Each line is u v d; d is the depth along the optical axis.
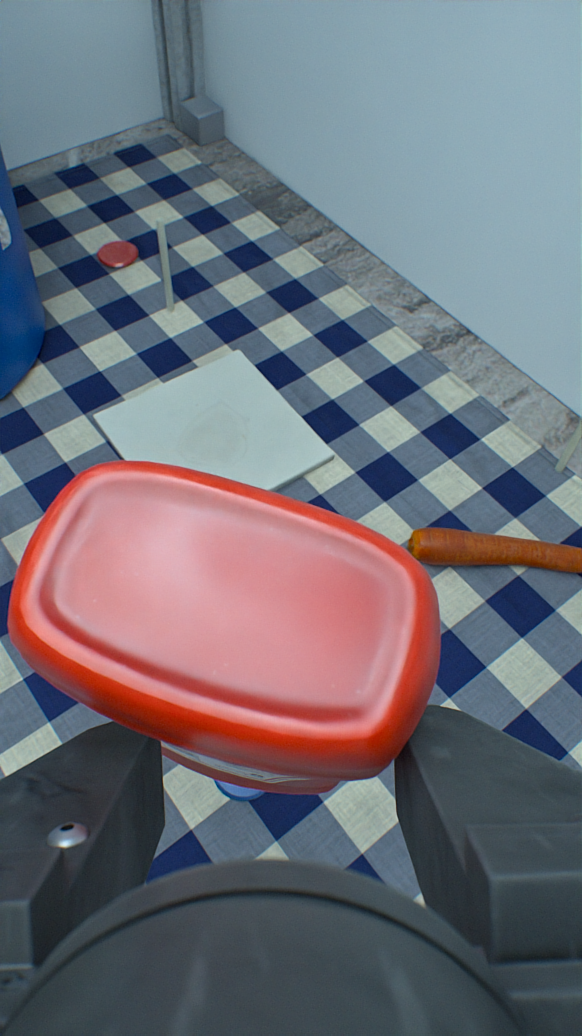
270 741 0.126
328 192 0.802
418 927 0.070
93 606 0.133
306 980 0.057
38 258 0.763
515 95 0.565
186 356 0.694
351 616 0.134
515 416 0.671
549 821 0.113
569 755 0.499
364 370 0.694
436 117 0.635
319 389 0.678
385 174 0.718
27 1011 0.066
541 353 0.672
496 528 0.600
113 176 0.850
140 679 0.127
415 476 0.626
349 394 0.676
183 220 0.810
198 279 0.756
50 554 0.135
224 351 0.700
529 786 0.126
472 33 0.568
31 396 0.657
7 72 0.779
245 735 0.126
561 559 0.564
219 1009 0.054
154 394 0.654
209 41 0.839
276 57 0.761
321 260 0.784
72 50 0.805
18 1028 0.064
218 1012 0.054
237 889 0.069
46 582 0.134
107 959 0.064
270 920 0.064
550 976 0.078
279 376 0.685
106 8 0.798
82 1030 0.056
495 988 0.071
